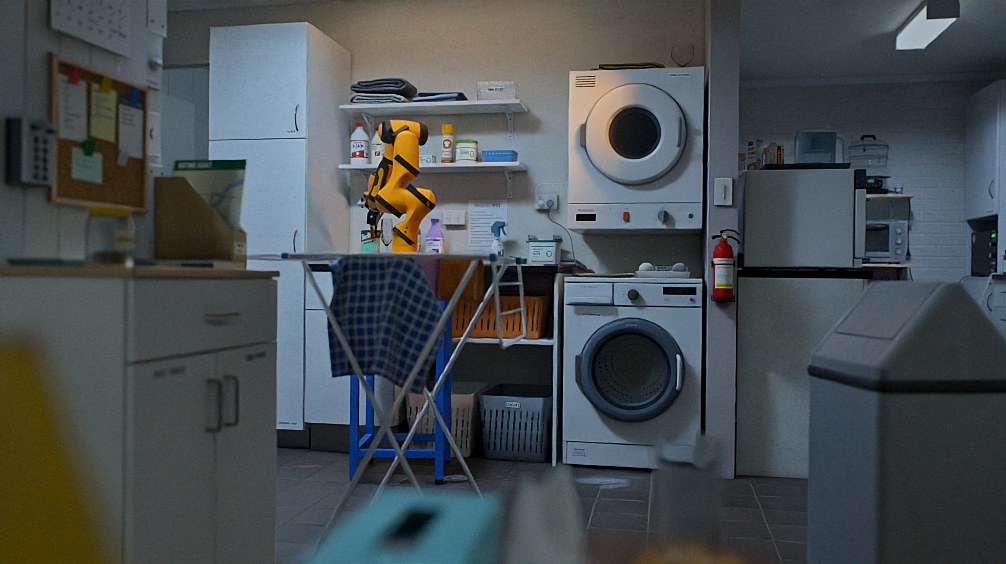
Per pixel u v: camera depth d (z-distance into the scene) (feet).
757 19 16.163
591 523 9.362
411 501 2.484
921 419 6.090
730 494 10.690
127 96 6.758
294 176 13.009
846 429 6.521
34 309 5.335
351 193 14.801
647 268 12.047
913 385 6.058
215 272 6.101
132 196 6.836
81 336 5.267
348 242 14.755
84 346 5.263
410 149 11.517
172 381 5.608
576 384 12.068
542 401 12.314
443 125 14.040
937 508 6.108
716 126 11.546
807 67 19.772
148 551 5.370
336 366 7.519
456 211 14.305
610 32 13.884
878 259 19.508
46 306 5.317
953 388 6.092
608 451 11.986
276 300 7.086
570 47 14.018
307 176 13.048
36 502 0.929
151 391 5.381
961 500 6.128
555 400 12.153
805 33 17.047
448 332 12.145
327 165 13.807
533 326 12.534
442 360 11.000
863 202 11.544
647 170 12.021
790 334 11.616
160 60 7.385
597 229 12.411
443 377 8.700
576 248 14.008
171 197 7.038
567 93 14.030
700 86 11.996
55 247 6.020
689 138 12.029
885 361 6.096
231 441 6.380
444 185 14.461
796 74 20.458
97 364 5.245
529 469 11.954
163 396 5.510
